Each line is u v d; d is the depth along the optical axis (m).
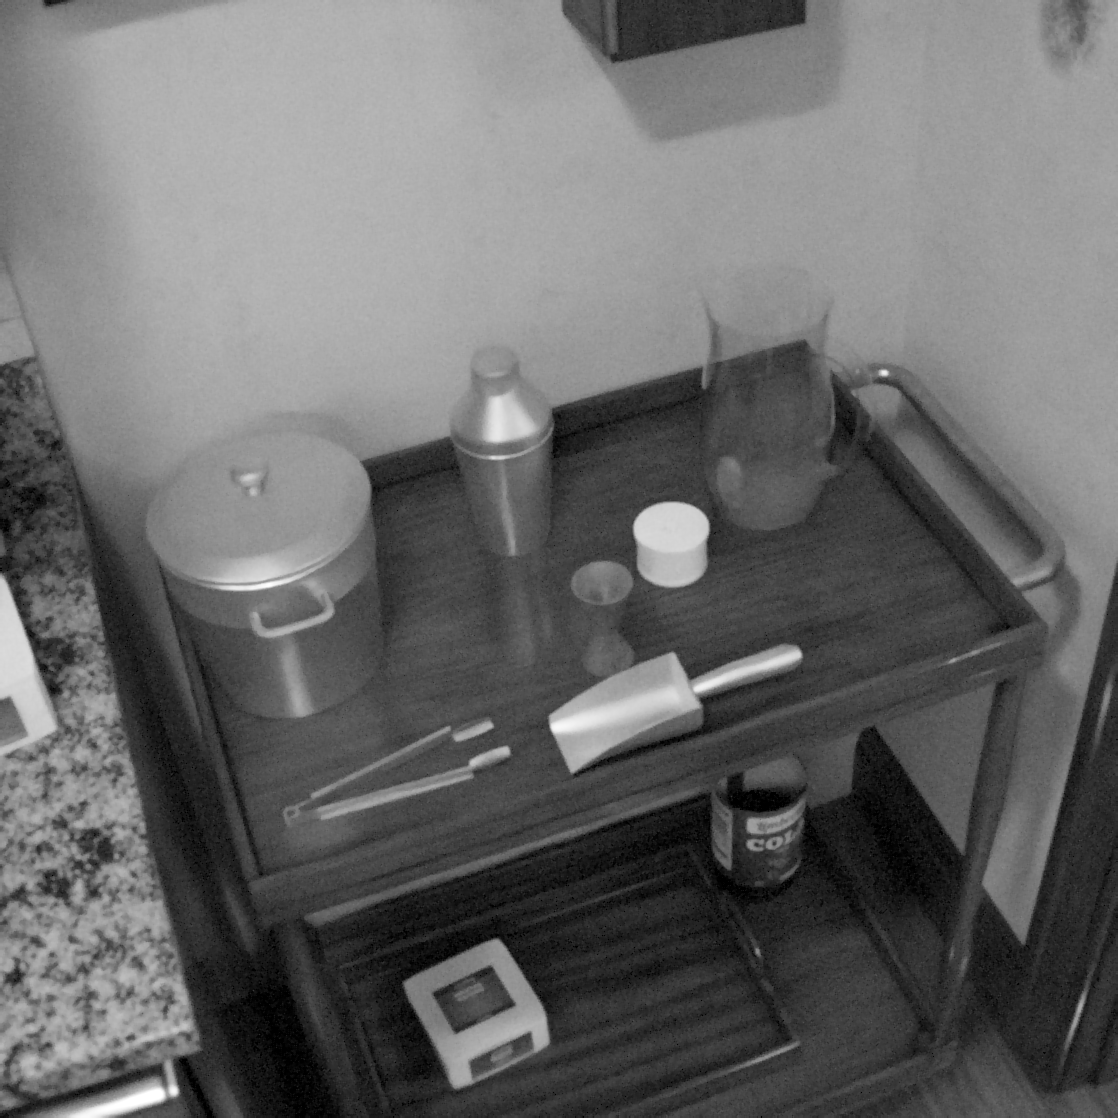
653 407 1.569
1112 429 1.351
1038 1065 1.836
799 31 1.406
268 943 1.960
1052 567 1.336
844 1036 1.790
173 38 1.214
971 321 1.536
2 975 0.992
